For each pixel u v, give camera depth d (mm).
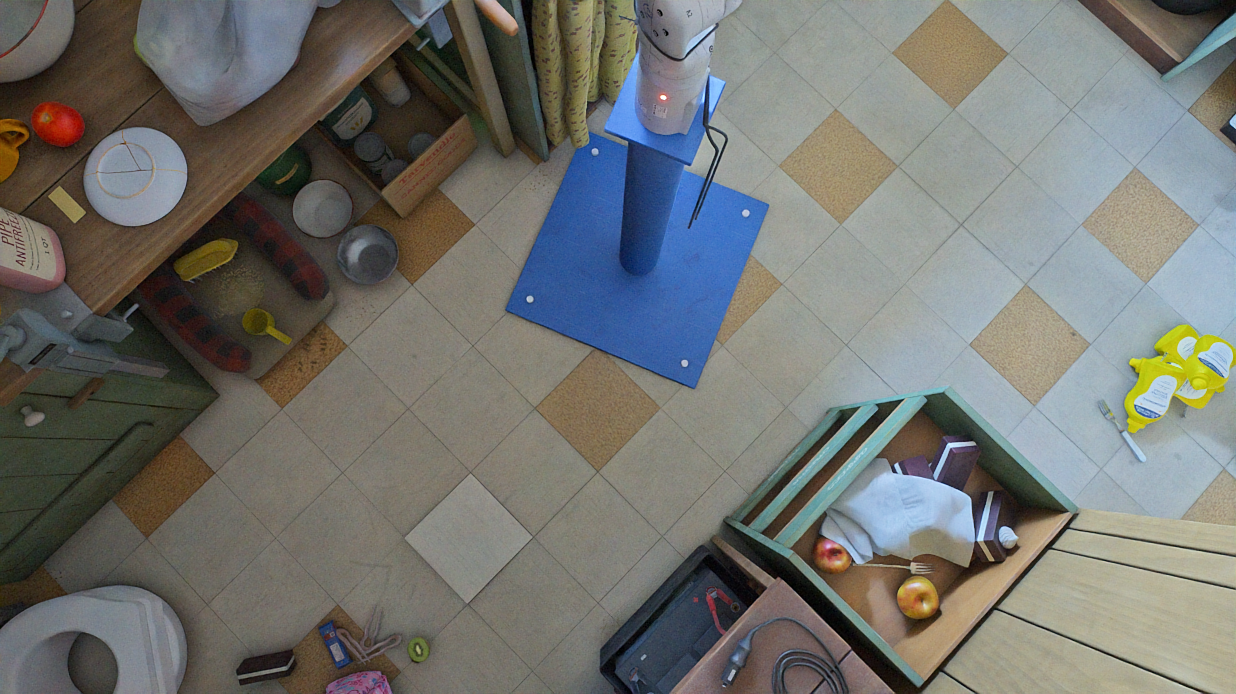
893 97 2106
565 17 1376
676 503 1962
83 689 1888
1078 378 2014
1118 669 944
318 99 1164
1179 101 2114
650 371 2003
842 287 2037
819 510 1357
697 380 1989
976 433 1329
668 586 1845
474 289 2025
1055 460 1986
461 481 1965
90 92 1162
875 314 2032
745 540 1857
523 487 1962
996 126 2099
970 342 2022
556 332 2013
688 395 1996
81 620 1713
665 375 1990
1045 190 2077
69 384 1443
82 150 1151
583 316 2007
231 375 1989
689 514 1958
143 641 1717
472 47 1507
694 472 1972
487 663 1907
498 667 1906
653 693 1703
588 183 2052
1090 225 2067
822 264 2044
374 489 1957
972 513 1424
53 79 1164
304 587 1925
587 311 2008
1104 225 2067
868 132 2092
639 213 1509
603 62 1749
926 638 1326
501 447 1974
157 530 1938
